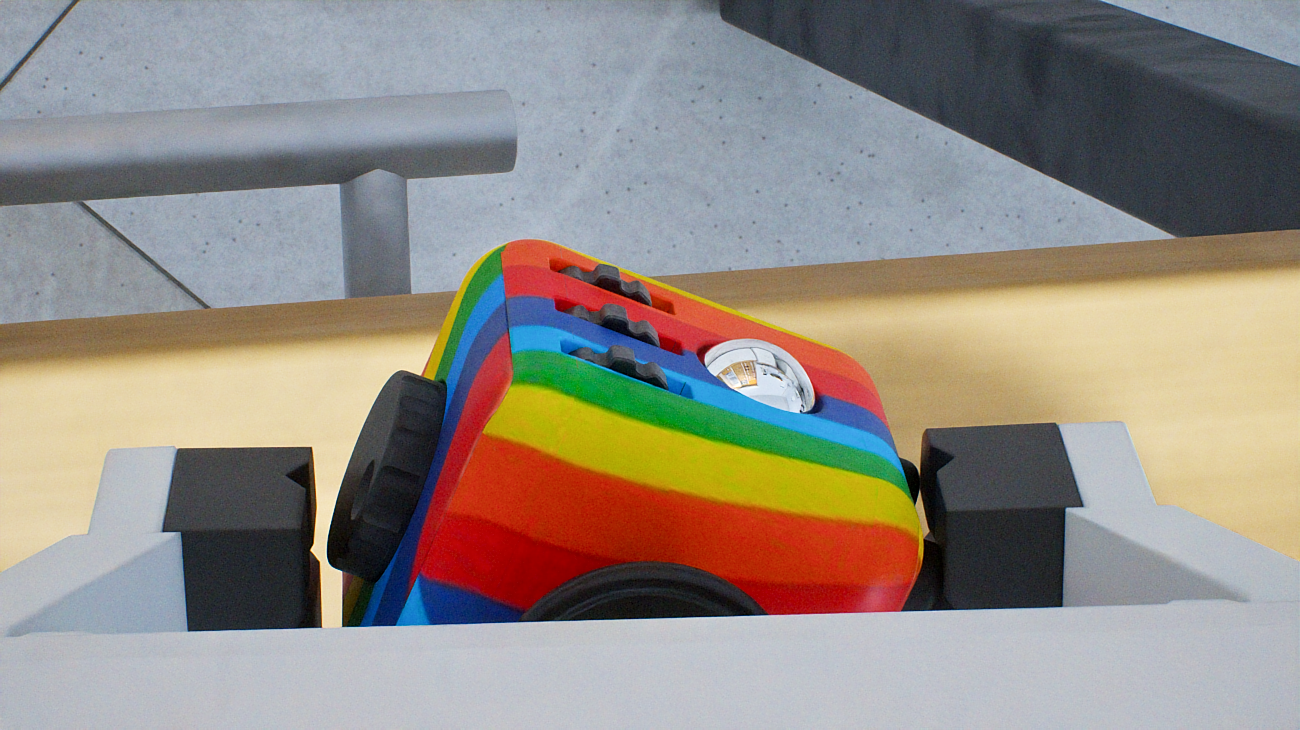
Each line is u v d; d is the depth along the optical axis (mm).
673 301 276
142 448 274
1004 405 470
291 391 450
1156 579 255
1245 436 479
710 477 255
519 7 1212
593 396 254
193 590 263
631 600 250
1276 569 251
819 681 220
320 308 466
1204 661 222
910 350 466
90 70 1186
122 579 255
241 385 448
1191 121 813
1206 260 480
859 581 258
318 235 1212
